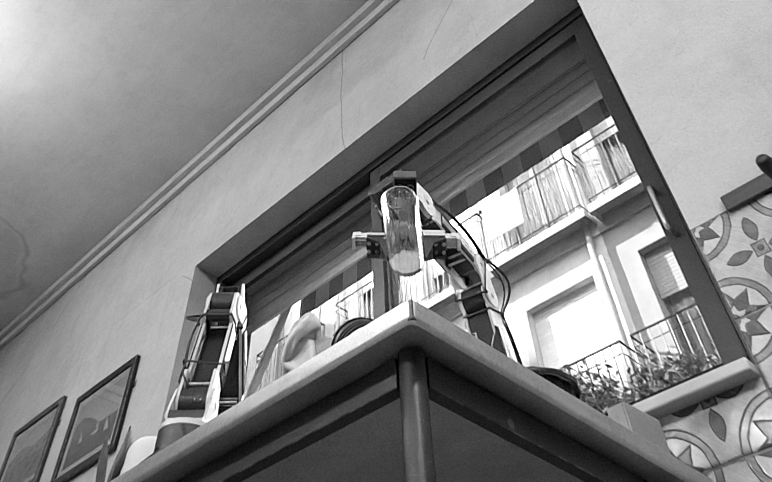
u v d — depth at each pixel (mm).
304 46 3306
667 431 1210
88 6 3193
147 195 3917
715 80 1550
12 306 4545
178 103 3522
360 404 802
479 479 980
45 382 3668
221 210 3206
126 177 3836
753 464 1087
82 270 4190
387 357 806
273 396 868
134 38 3293
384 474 976
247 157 3330
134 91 3481
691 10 1722
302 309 3513
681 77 1626
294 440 853
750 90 1468
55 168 3803
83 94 3497
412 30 2787
